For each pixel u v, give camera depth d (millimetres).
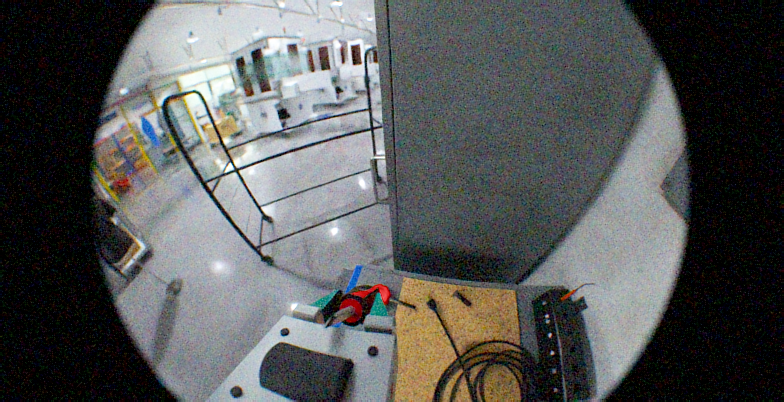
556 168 230
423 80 214
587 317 182
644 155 128
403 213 379
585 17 101
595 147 187
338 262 1218
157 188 2287
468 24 157
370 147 2637
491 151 249
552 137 206
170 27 1521
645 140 124
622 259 150
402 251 475
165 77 4048
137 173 3382
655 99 97
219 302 899
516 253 376
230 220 877
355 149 2617
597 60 123
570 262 269
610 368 97
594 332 155
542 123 200
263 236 1405
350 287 324
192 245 1274
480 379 170
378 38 193
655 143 108
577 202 250
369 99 1371
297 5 3164
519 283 455
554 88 168
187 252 1202
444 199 329
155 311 690
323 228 1472
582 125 179
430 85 216
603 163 194
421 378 186
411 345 226
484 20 149
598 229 212
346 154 2509
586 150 195
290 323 95
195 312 796
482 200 308
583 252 239
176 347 561
